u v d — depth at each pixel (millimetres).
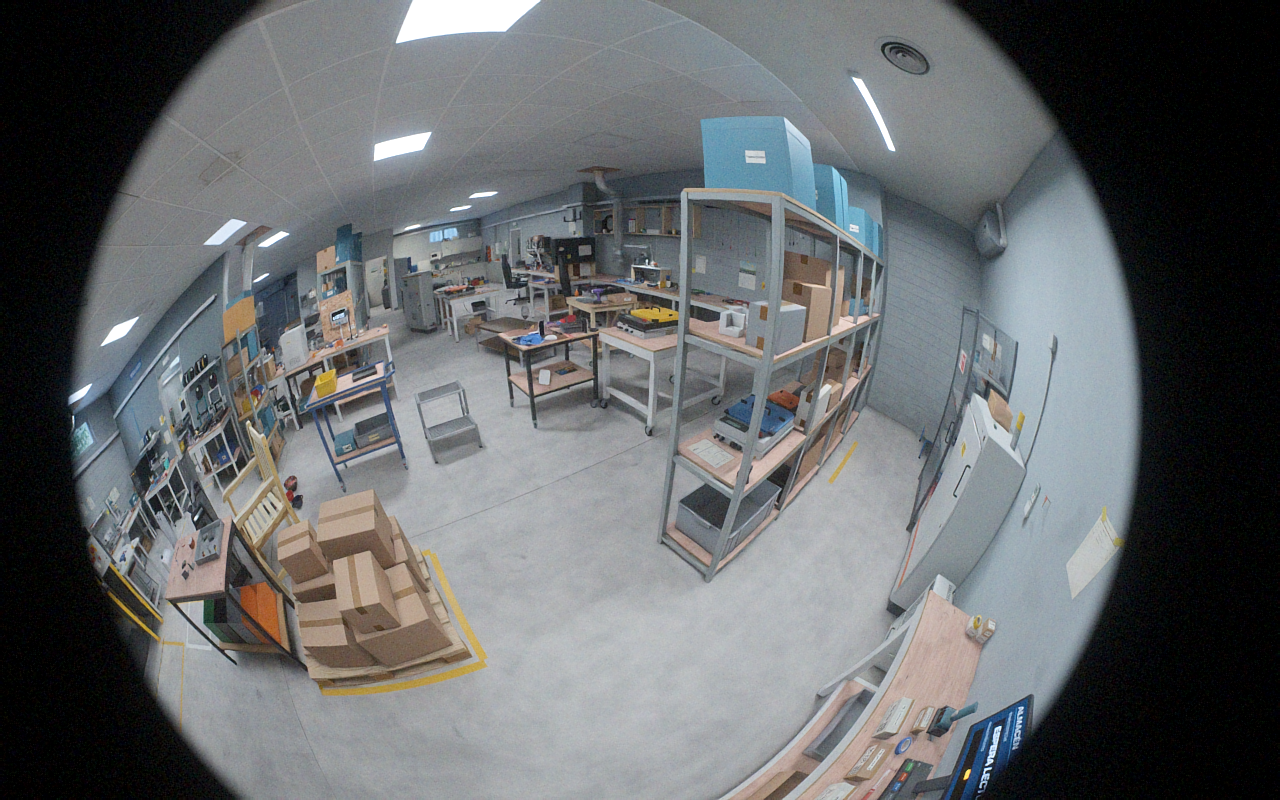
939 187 935
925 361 2629
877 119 680
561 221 8138
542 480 2600
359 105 737
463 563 1856
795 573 1703
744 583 1711
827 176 1126
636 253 6437
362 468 2595
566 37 749
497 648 1361
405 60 501
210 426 1466
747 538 1904
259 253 2452
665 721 988
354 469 2569
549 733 924
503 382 4187
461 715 927
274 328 8338
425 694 982
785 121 734
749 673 1167
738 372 4430
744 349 1235
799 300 1299
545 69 1170
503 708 1028
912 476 2266
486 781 538
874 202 2121
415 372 4616
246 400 1943
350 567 1005
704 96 1556
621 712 1057
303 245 4406
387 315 9232
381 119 1143
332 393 2054
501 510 2300
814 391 1680
